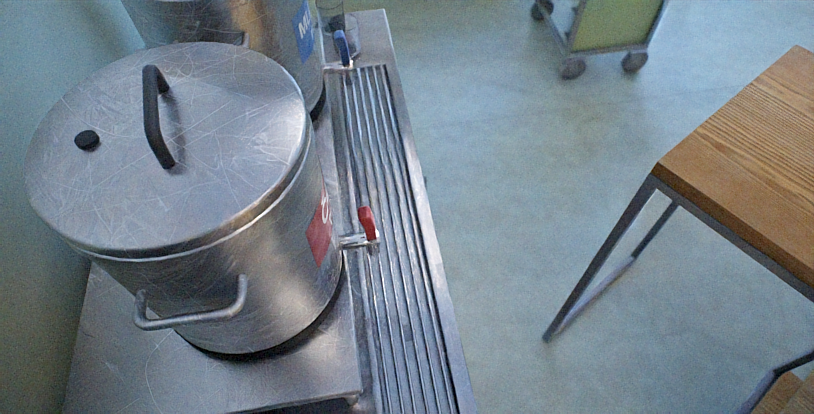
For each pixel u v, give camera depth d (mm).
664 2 2109
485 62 2502
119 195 467
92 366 729
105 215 457
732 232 860
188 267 480
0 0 747
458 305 1791
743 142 924
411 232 1010
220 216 458
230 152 493
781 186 868
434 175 2114
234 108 524
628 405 1597
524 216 1996
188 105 526
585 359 1679
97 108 529
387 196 1039
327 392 705
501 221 1984
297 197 531
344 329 756
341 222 861
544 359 1681
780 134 934
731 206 846
